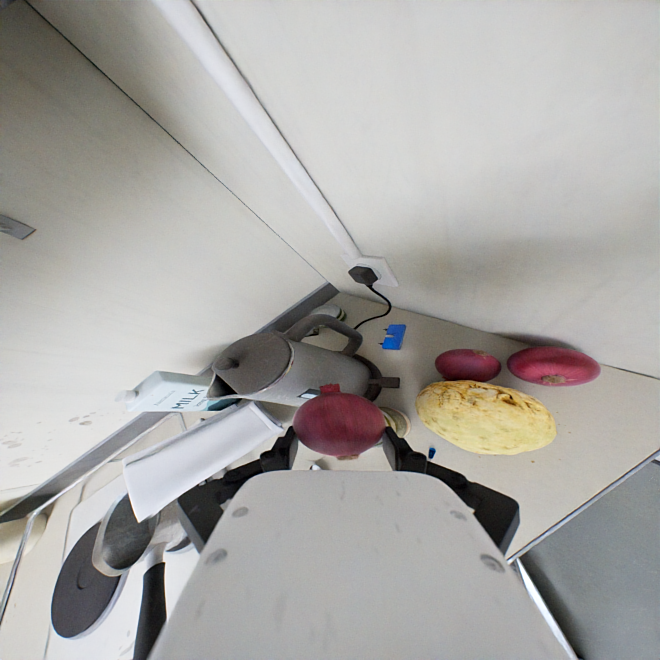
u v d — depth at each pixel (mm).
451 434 211
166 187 287
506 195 134
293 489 98
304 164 195
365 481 104
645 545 605
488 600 56
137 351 426
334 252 352
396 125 127
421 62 97
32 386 375
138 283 347
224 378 245
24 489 525
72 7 158
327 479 106
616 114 84
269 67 131
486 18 78
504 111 99
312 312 527
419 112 115
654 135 85
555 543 669
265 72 135
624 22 67
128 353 420
